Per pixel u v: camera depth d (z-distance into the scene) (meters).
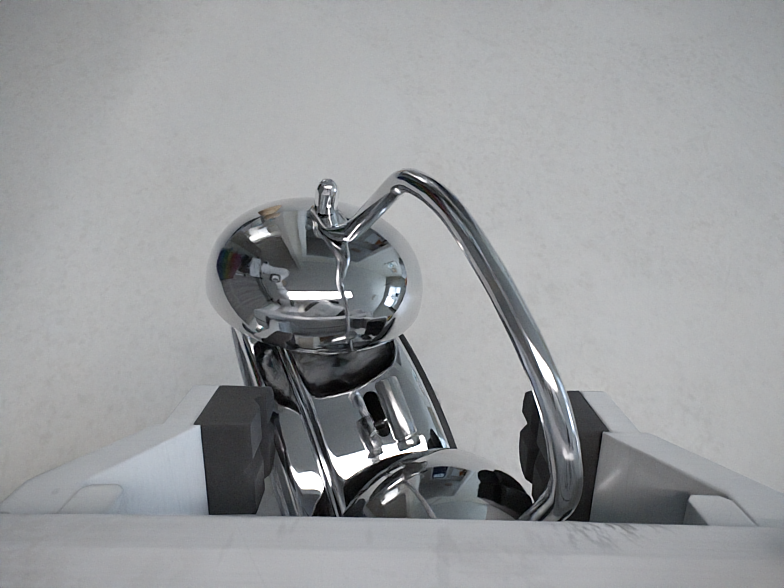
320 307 0.097
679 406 0.236
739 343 0.251
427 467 0.090
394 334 0.107
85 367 0.225
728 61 0.337
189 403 0.092
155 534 0.050
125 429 0.215
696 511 0.066
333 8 0.334
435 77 0.314
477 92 0.311
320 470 0.104
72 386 0.221
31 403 0.217
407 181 0.078
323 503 0.101
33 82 0.290
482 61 0.323
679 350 0.248
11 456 0.208
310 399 0.107
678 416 0.234
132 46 0.307
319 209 0.108
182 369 0.227
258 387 0.099
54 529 0.051
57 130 0.278
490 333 0.245
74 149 0.273
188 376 0.226
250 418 0.088
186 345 0.232
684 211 0.283
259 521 0.053
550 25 0.341
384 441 0.105
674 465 0.075
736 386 0.242
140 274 0.245
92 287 0.241
